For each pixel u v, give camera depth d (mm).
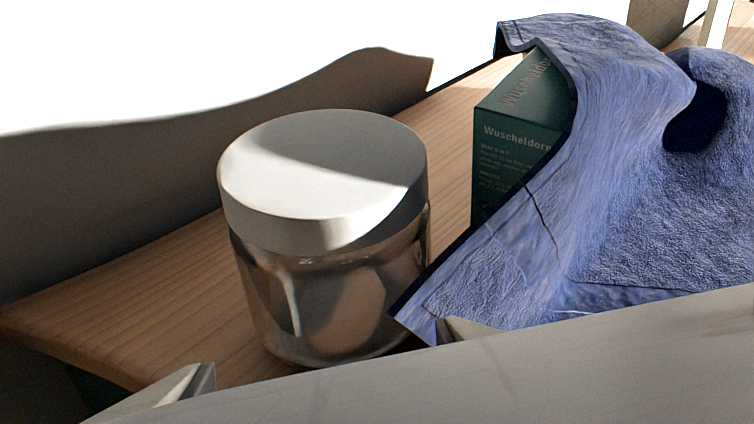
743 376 52
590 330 63
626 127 374
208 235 340
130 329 289
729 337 60
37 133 286
